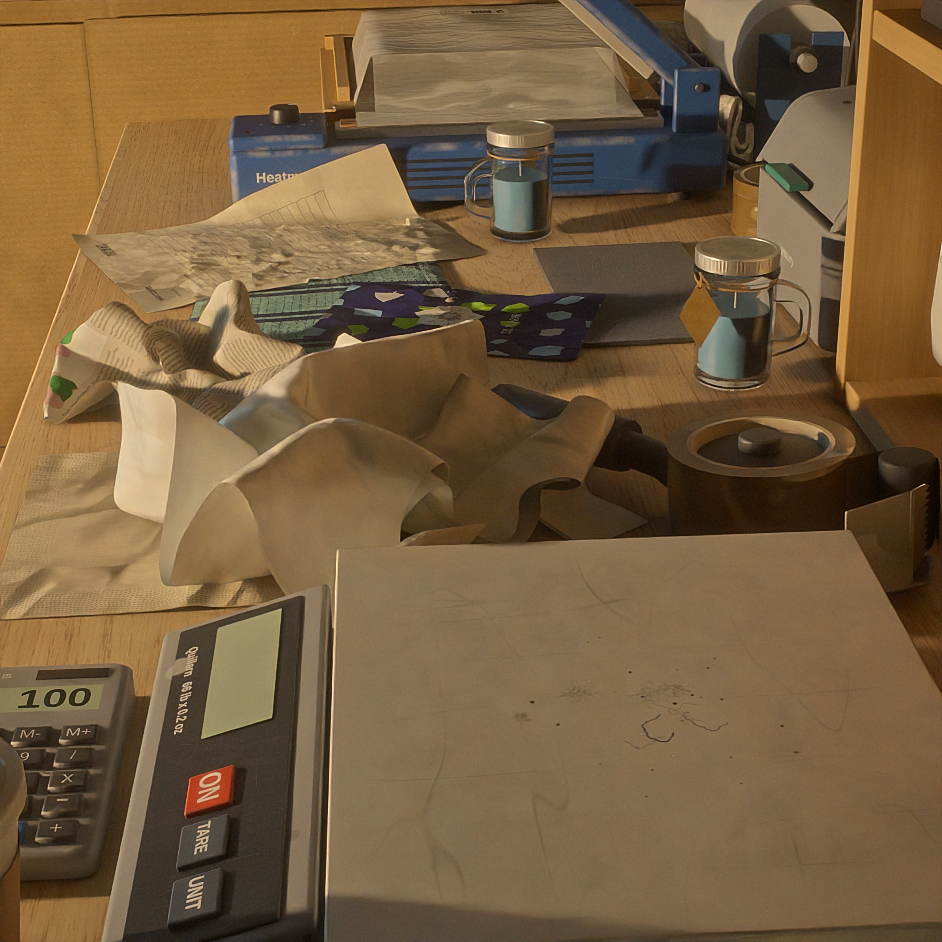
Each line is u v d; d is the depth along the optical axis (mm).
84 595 956
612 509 1038
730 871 635
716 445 1001
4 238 2022
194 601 943
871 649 775
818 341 1257
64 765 781
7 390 2101
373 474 917
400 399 1054
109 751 792
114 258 1494
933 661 883
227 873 662
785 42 1643
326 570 918
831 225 1232
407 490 919
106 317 1208
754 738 713
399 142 1588
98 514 1044
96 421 1177
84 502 1061
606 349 1285
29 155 1984
